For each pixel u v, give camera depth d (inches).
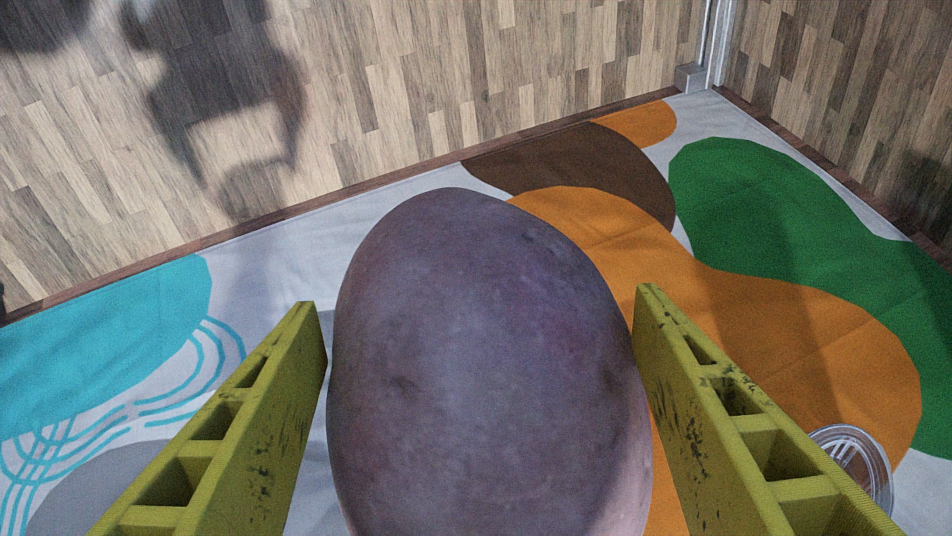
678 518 14.36
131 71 18.36
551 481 4.17
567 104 26.78
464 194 5.29
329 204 24.34
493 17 22.51
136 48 17.95
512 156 25.33
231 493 3.03
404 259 4.61
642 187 23.20
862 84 20.50
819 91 22.68
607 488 4.33
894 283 18.70
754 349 17.56
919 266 19.09
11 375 19.49
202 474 3.20
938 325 17.31
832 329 17.73
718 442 3.05
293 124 22.21
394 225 5.04
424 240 4.73
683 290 19.43
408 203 5.30
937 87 17.47
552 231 5.10
